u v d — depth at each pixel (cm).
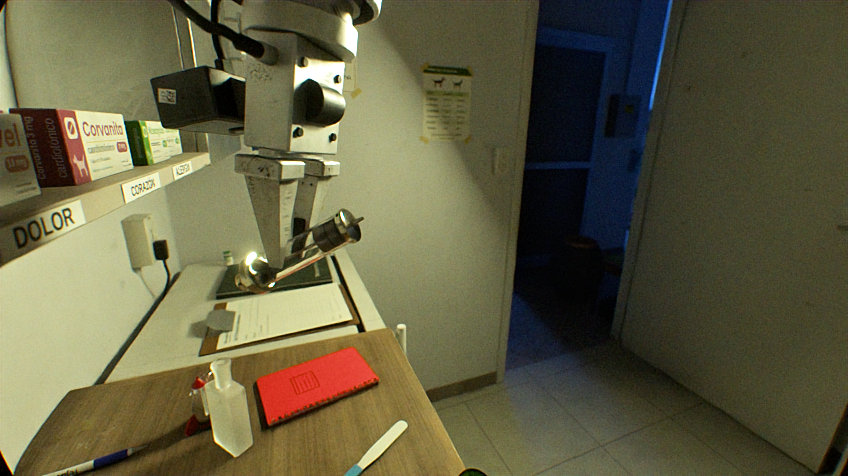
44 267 53.9
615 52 324.4
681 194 182.0
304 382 58.5
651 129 198.7
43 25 49.6
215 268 111.0
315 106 22.0
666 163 188.0
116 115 30.7
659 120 192.8
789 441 149.0
